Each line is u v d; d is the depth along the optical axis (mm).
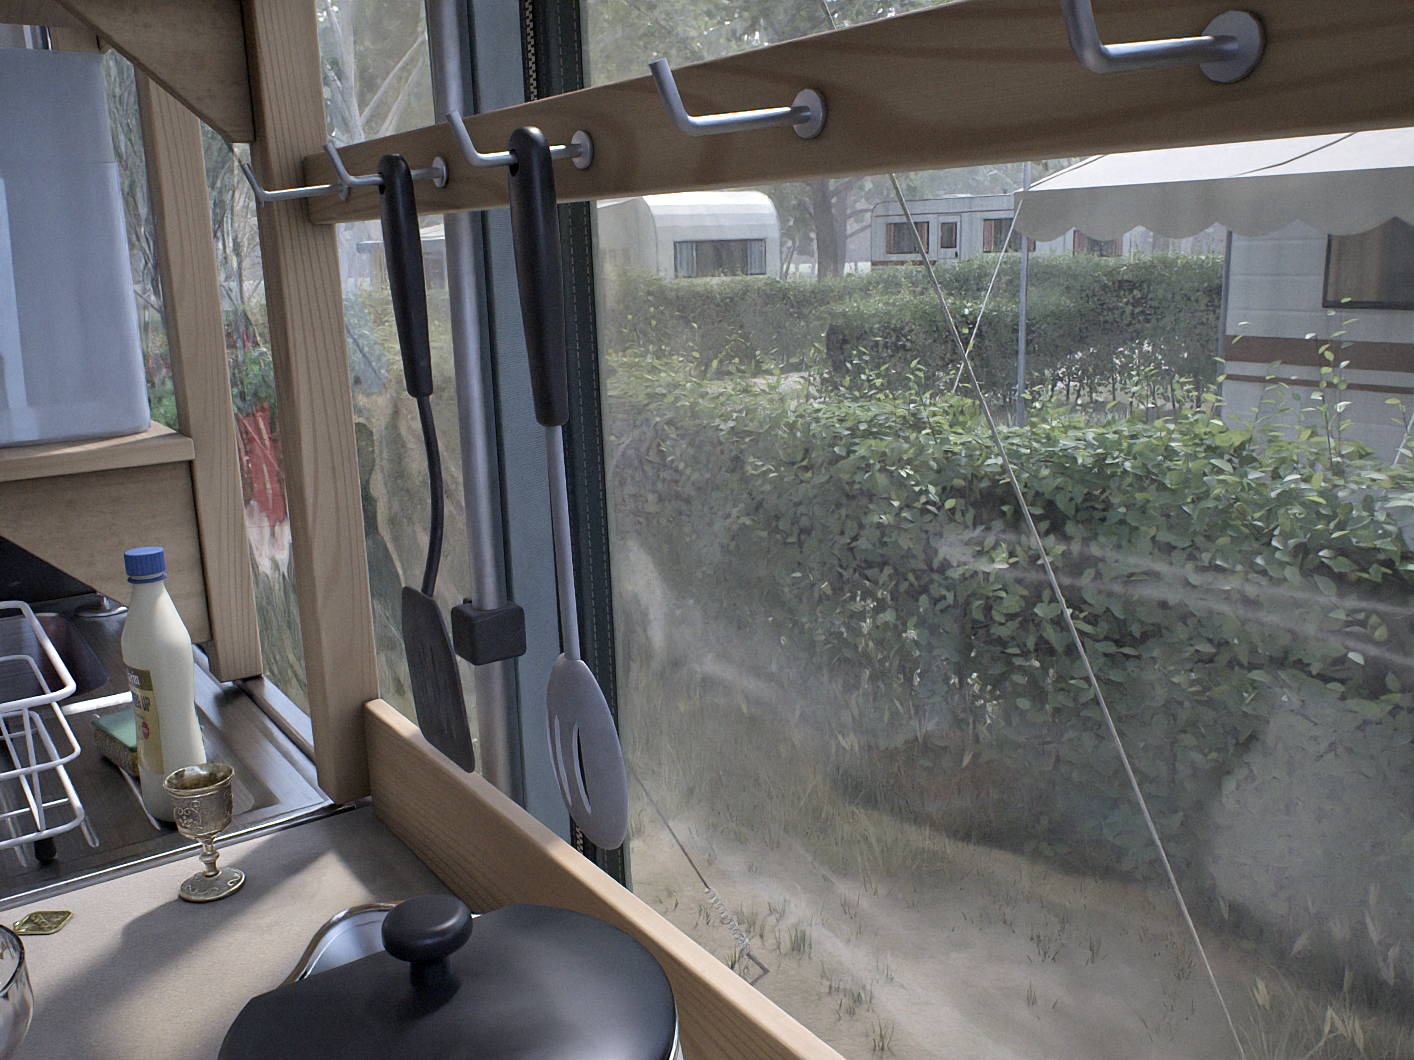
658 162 476
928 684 3766
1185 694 2872
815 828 3660
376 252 20279
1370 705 2542
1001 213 24768
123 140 20497
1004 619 3363
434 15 720
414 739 834
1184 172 4076
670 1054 313
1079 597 3396
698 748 4185
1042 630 3531
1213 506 2806
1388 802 2676
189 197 1091
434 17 720
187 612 1158
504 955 339
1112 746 3101
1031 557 3507
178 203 1087
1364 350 5198
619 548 5215
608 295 15342
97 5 755
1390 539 2476
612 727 542
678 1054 323
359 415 6667
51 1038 669
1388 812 2574
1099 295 12725
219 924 779
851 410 3876
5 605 1080
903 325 11634
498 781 823
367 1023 311
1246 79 279
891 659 4048
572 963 336
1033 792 3811
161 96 1065
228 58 802
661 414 4728
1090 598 3019
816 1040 508
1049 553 3445
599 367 720
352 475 876
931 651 3934
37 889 822
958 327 12018
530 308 513
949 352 11900
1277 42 272
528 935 350
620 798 550
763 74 417
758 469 4237
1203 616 2825
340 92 24326
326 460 863
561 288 512
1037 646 3584
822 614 4207
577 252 708
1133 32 300
